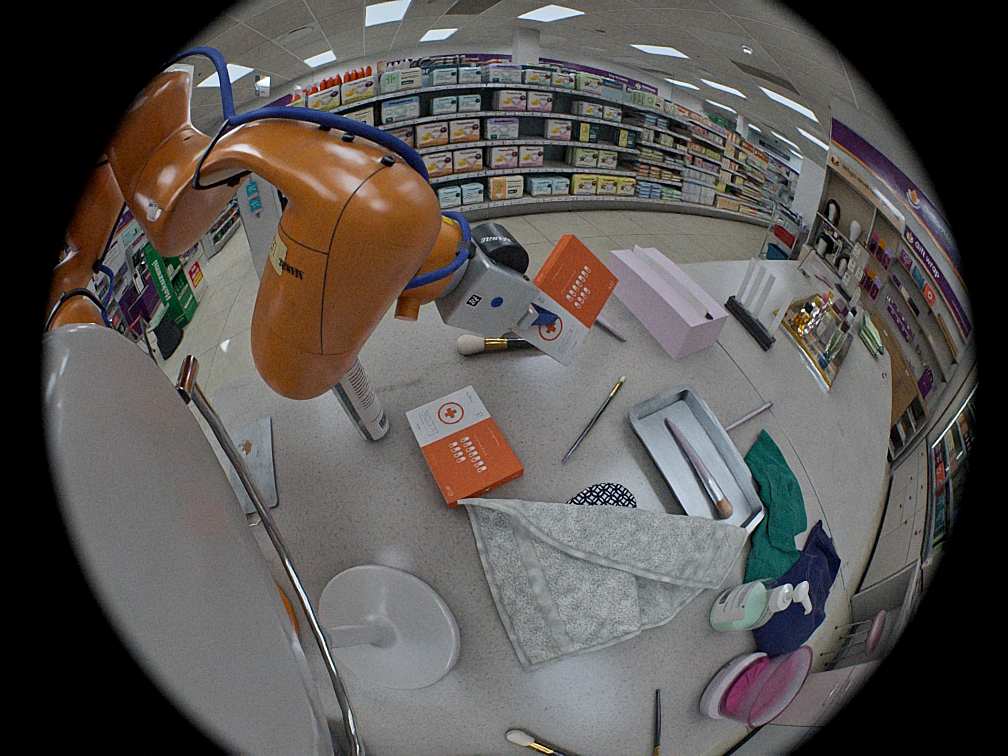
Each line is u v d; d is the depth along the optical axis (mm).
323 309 111
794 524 281
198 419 1339
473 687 200
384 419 371
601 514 308
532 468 369
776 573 239
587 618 244
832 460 341
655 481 356
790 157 5744
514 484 356
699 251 2761
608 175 2846
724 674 151
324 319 115
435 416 385
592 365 468
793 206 2130
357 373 295
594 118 2265
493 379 448
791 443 378
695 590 256
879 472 281
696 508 327
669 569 258
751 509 315
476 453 357
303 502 319
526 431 399
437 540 311
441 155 2187
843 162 730
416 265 122
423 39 3030
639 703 167
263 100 2669
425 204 108
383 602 243
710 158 2870
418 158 116
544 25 2446
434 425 377
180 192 52
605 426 405
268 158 63
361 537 304
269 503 305
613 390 433
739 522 306
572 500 342
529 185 2748
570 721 162
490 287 245
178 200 55
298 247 89
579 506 324
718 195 3549
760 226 4262
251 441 357
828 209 1448
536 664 219
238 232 3620
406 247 107
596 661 220
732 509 300
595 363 471
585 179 2764
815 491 313
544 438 394
